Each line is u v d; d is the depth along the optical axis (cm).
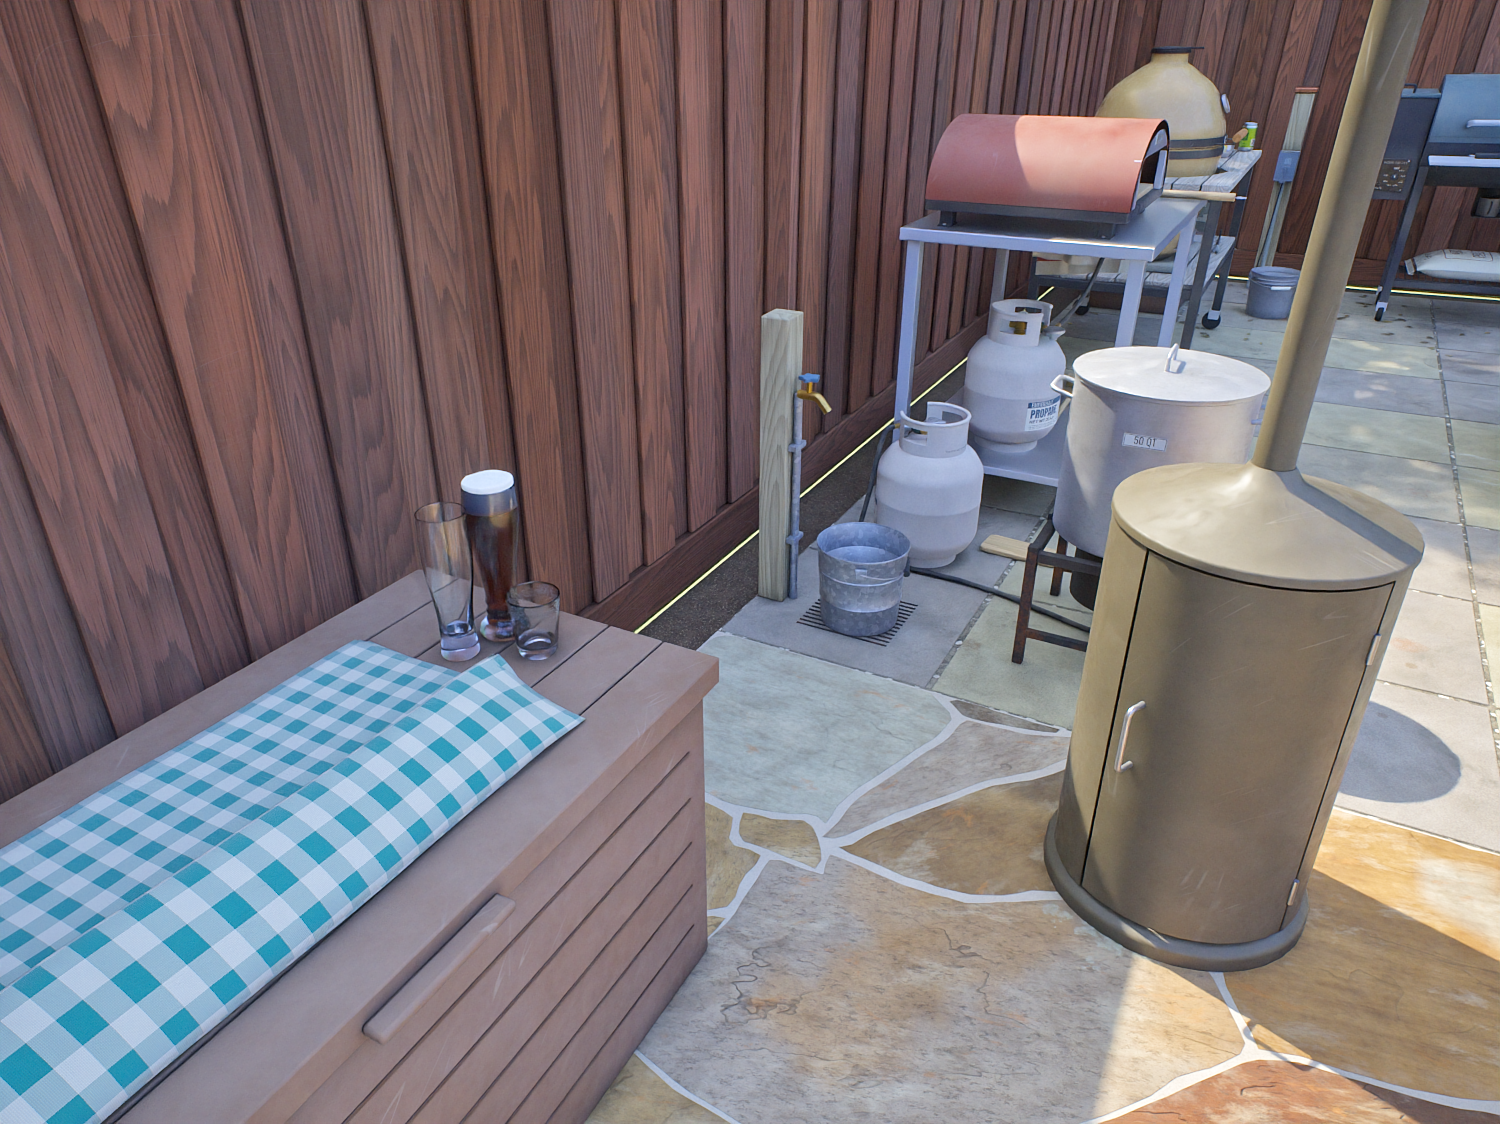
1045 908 192.5
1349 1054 166.7
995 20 436.7
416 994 105.8
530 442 222.7
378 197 175.6
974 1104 158.3
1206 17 615.6
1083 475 242.0
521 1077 135.4
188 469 156.0
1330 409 436.7
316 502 178.1
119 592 149.3
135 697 155.3
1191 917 177.3
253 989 102.1
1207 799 166.3
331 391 173.6
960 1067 163.7
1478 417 427.1
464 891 115.2
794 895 195.0
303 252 163.1
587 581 257.3
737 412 304.9
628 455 261.3
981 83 435.3
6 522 135.5
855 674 260.6
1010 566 313.1
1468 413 431.4
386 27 167.8
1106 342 528.4
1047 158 294.4
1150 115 427.4
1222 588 151.2
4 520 135.3
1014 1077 162.3
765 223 297.2
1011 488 364.3
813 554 319.3
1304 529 152.7
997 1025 170.4
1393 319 563.6
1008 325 341.8
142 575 151.8
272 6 150.3
